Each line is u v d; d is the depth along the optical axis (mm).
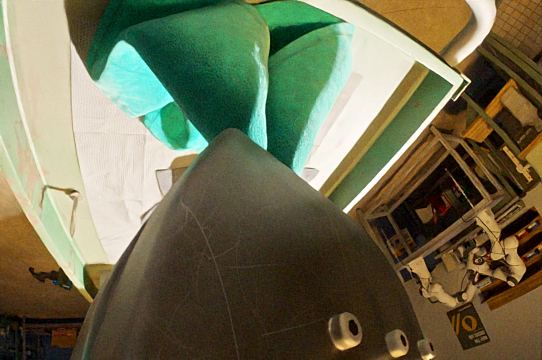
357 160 361
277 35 168
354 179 369
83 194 234
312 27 160
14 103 129
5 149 122
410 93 280
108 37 133
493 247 1520
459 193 2534
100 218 272
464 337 2423
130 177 241
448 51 211
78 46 130
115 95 158
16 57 112
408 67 245
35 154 174
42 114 152
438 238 1816
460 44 199
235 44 109
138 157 225
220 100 101
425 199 2663
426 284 2096
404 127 293
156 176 253
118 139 201
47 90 141
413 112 281
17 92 129
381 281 64
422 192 3120
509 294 2033
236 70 105
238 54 108
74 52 131
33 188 174
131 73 139
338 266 52
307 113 126
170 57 103
